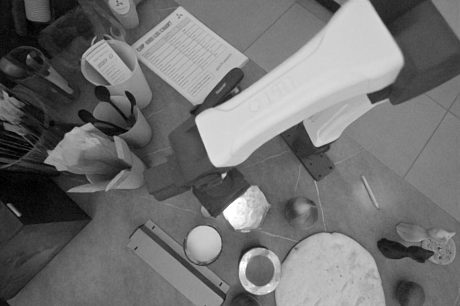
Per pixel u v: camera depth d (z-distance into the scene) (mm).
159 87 592
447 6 1309
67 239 471
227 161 220
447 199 1511
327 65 158
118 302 469
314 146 419
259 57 1695
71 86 578
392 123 1626
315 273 496
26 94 566
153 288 478
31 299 461
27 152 409
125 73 502
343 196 550
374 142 1581
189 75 601
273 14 1800
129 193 523
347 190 554
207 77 602
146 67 604
